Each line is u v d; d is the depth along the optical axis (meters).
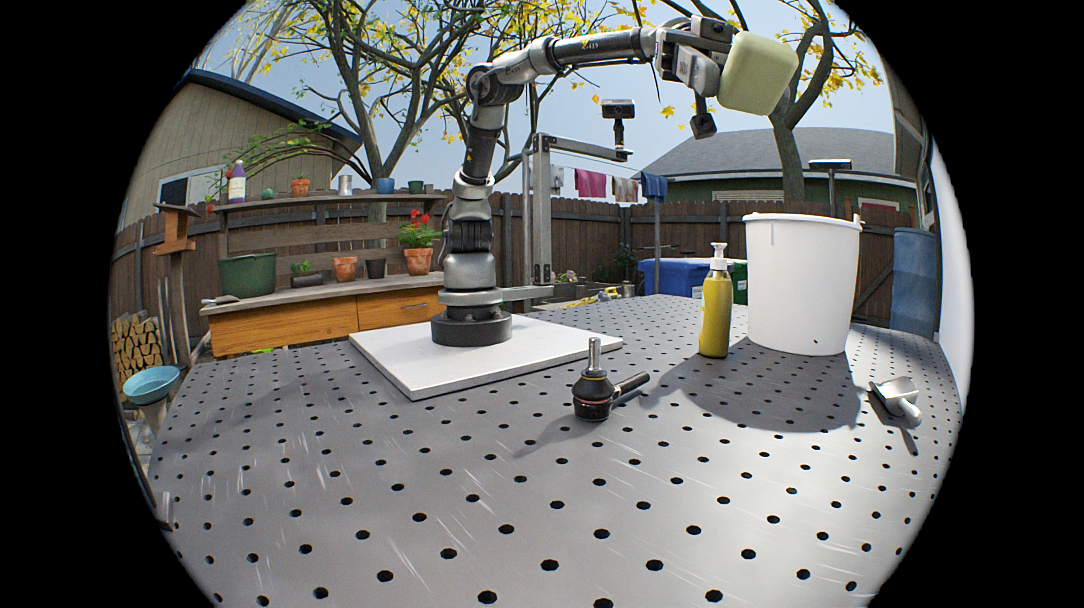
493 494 0.312
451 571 0.218
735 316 1.102
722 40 0.243
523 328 0.887
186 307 2.685
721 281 0.660
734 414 0.446
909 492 0.194
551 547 0.246
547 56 0.445
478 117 0.567
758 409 0.452
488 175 0.670
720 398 0.500
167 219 1.134
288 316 1.215
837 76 5.839
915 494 0.183
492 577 0.215
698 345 0.783
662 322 1.026
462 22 2.990
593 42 0.400
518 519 0.278
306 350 0.761
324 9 1.888
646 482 0.322
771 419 0.419
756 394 0.503
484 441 0.407
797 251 0.641
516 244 5.266
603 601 0.195
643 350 0.757
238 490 0.258
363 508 0.276
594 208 6.122
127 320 1.491
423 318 1.579
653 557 0.227
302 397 0.502
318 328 1.298
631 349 0.767
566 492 0.314
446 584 0.205
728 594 0.178
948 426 0.249
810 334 0.658
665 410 0.475
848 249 0.598
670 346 0.782
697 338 0.843
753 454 0.347
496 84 0.506
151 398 0.683
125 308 1.980
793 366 0.611
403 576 0.207
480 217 0.719
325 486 0.298
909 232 1.499
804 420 0.403
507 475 0.342
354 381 0.582
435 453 0.378
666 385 0.565
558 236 5.721
